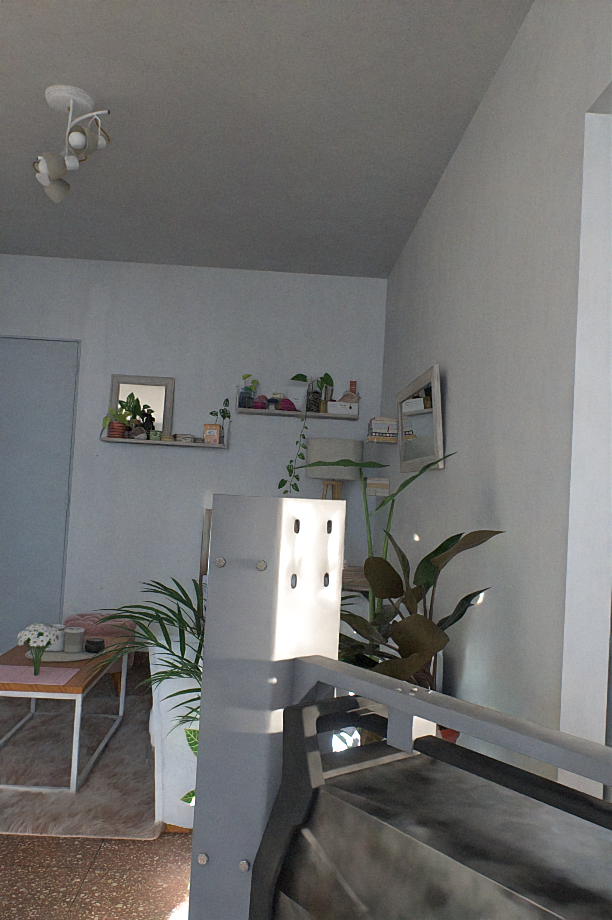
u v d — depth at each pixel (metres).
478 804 0.916
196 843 1.141
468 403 2.555
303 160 3.165
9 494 4.700
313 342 4.812
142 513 4.730
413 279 3.831
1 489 4.699
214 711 1.145
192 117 2.845
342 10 2.160
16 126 2.996
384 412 4.628
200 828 1.140
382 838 0.846
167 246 4.425
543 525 1.774
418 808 0.895
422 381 3.095
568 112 1.761
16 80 2.644
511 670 1.945
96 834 2.406
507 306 2.165
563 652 1.611
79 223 4.107
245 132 2.942
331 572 1.202
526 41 2.123
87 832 2.408
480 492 2.340
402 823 0.851
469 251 2.664
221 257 4.582
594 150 1.655
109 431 4.596
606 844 0.825
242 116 2.816
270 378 4.793
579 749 0.792
